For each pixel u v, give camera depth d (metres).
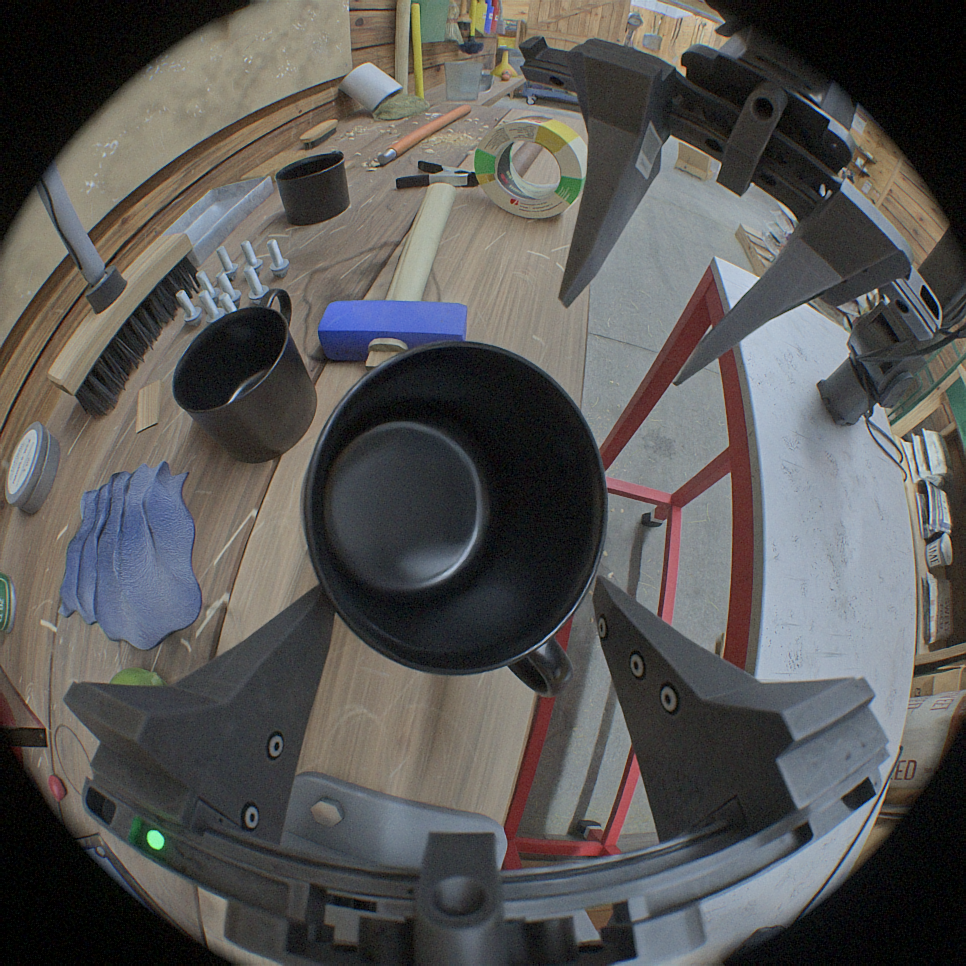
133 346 0.264
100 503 0.205
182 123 0.242
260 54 0.258
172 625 0.191
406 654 0.087
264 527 0.228
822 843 0.129
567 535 0.126
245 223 0.379
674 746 0.067
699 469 1.293
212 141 0.331
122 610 0.185
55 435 0.245
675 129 0.077
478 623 0.121
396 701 0.194
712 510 1.232
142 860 0.102
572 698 0.985
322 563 0.079
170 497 0.221
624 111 0.065
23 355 0.186
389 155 0.431
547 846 0.644
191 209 0.371
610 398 1.387
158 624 0.185
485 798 0.173
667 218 2.082
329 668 0.198
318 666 0.097
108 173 0.183
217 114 0.289
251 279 0.276
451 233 0.357
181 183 0.328
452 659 0.095
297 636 0.087
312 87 0.450
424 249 0.297
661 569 1.144
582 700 0.983
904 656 0.199
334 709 0.189
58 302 0.217
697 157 2.432
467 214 0.376
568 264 0.094
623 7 1.714
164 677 0.180
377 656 0.203
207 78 0.212
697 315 0.465
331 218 0.369
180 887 0.101
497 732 0.189
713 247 1.991
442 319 0.251
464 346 0.095
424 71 0.813
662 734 0.072
